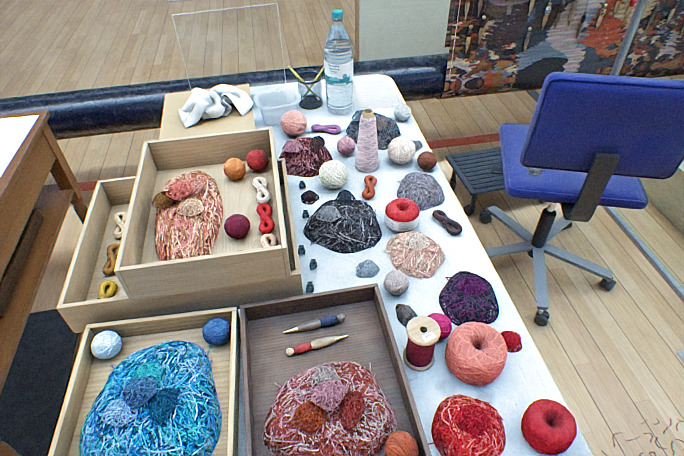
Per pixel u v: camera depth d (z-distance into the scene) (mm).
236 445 766
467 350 823
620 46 2165
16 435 1521
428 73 2127
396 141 1299
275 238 990
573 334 1777
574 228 2186
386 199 1232
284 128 1424
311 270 1062
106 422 745
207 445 769
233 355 854
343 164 1241
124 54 3694
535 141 1358
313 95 1618
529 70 2173
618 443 1484
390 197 1237
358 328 943
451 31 2048
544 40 2081
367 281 1036
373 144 1262
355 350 907
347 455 740
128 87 2014
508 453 767
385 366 881
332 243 1096
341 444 740
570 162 1388
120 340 900
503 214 2121
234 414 780
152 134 2845
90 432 762
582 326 1802
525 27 2024
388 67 2114
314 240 1121
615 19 2068
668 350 1717
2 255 1254
